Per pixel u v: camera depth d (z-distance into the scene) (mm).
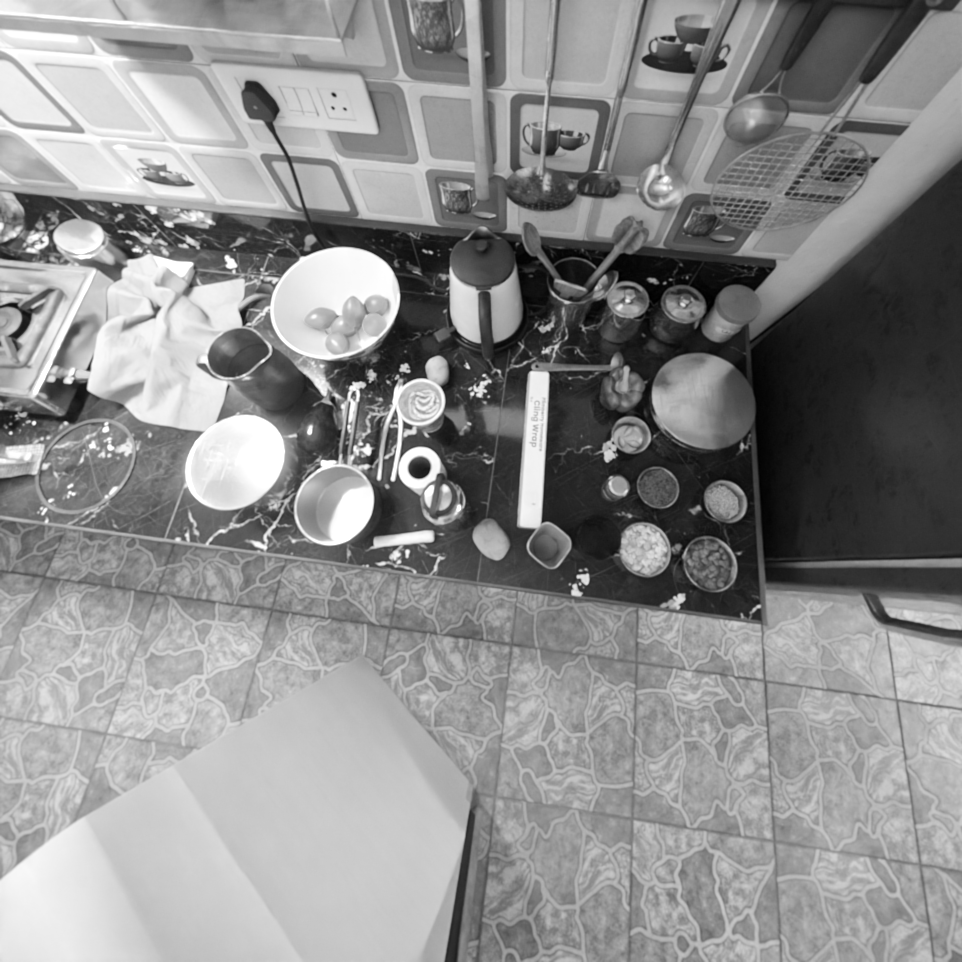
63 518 899
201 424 962
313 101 712
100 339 936
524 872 1303
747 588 847
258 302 1066
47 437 957
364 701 1254
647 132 702
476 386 989
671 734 1414
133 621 1534
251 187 921
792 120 654
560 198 799
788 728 1417
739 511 873
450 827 1093
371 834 861
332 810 831
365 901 729
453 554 871
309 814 781
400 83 677
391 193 888
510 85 659
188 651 1502
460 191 861
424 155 792
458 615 1533
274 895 619
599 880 1296
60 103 789
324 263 973
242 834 653
